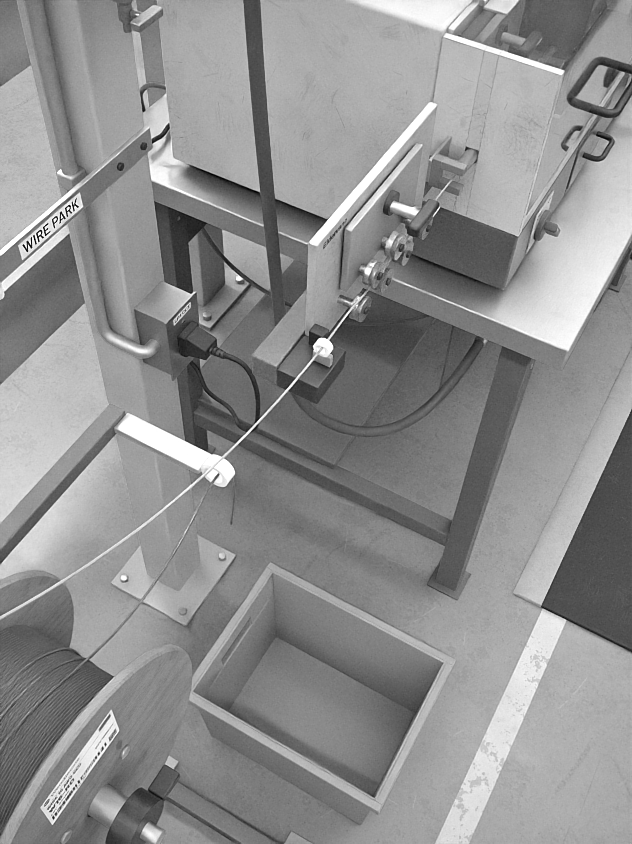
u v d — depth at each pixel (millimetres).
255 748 1565
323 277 905
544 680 1764
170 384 1414
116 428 964
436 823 1600
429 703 1502
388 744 1675
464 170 1063
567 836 1595
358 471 2041
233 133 1280
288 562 1899
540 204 1204
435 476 2040
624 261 2348
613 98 1387
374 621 1586
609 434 2115
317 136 1208
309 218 1332
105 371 1361
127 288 1188
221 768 1644
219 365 1950
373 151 1179
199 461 942
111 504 1969
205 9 1157
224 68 1208
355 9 1052
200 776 1635
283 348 937
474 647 1800
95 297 1195
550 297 1251
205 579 1860
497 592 1873
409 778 1645
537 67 990
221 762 1651
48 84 954
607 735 1704
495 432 1457
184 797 1578
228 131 1282
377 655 1642
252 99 952
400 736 1685
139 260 1185
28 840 729
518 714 1721
